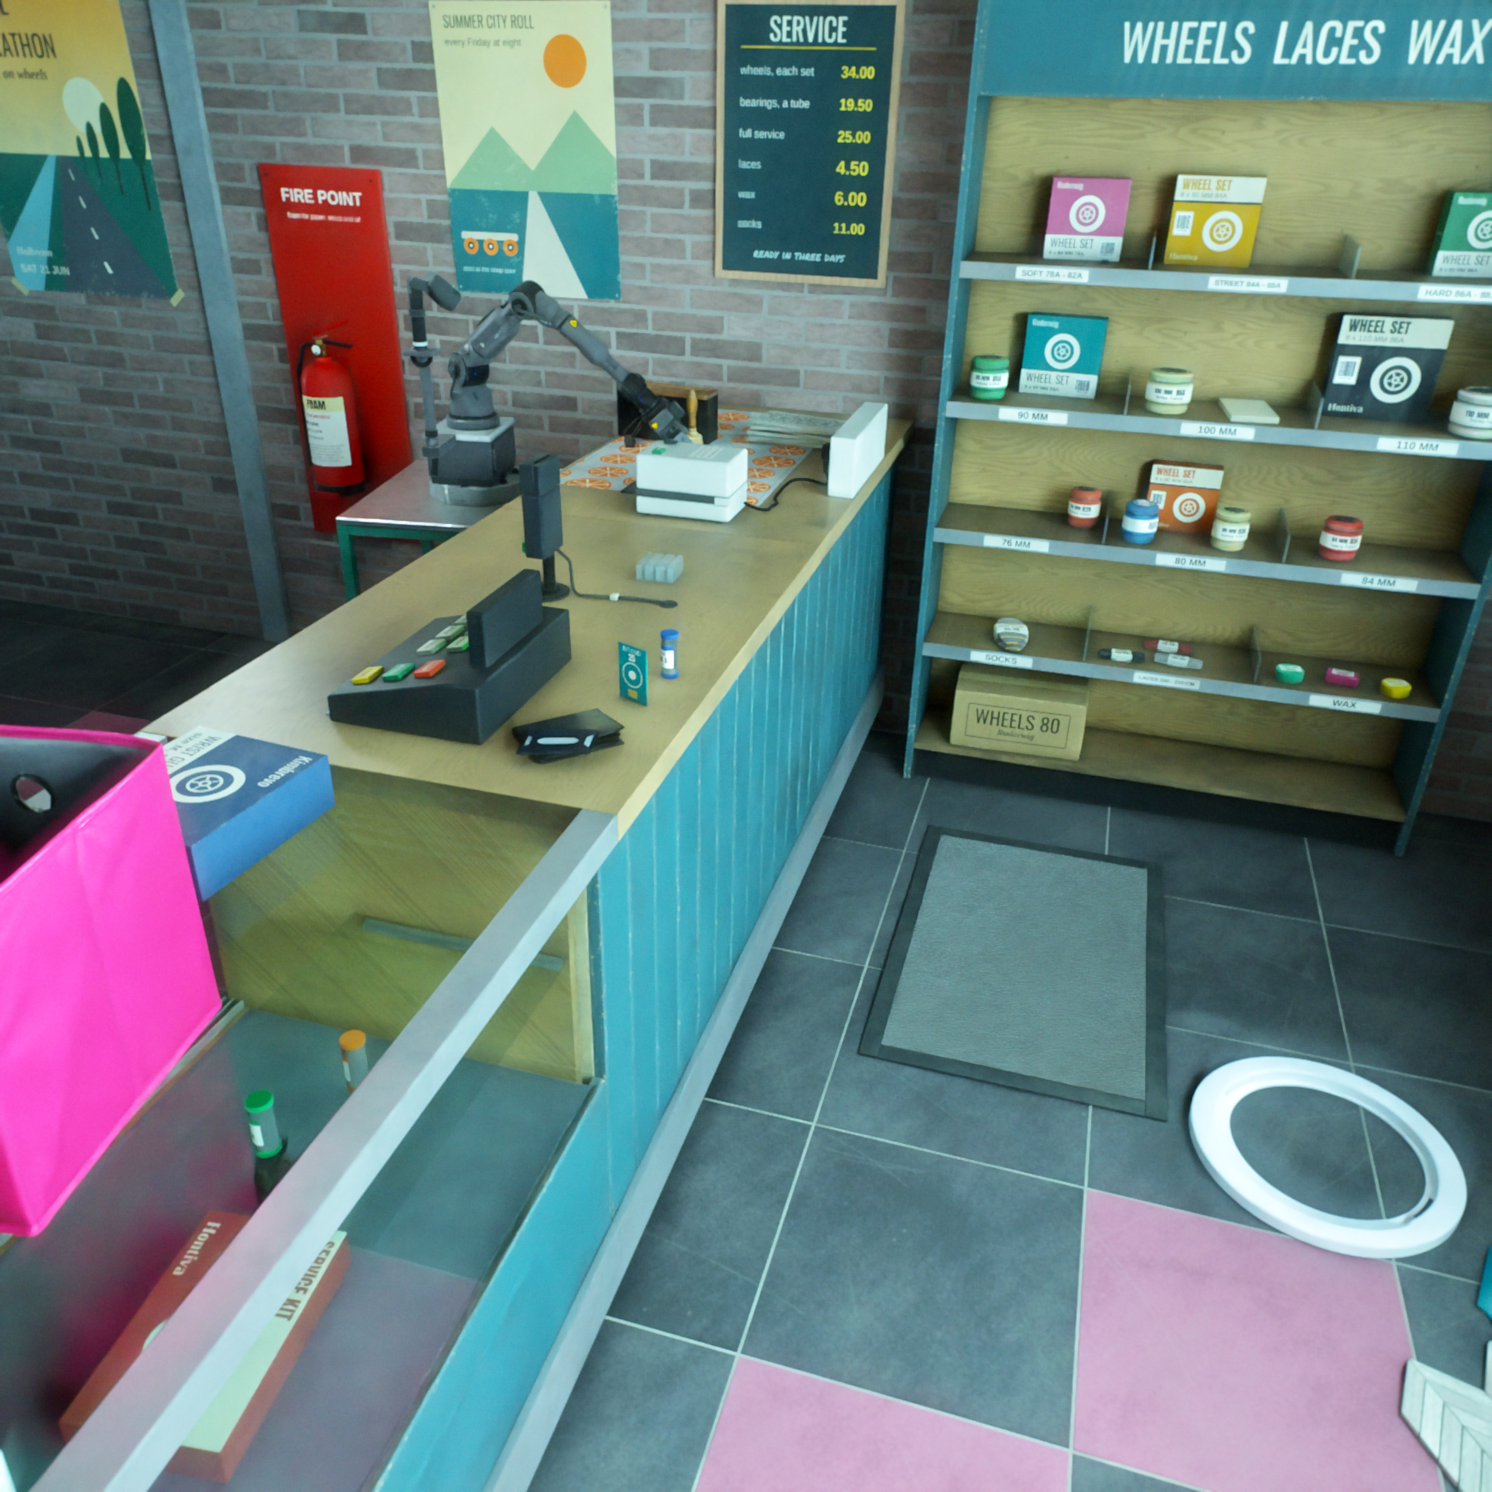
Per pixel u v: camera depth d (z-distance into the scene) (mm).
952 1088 2442
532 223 3414
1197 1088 2460
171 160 3641
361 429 3834
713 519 2516
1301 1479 1780
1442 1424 1851
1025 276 2867
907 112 3040
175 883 1090
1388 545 3142
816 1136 2322
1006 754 3426
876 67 2997
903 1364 1916
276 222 3613
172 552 4274
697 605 2118
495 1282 1452
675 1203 2177
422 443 3818
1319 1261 2106
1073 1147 2314
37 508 4356
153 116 3598
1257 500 3185
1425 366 2888
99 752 1074
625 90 3201
